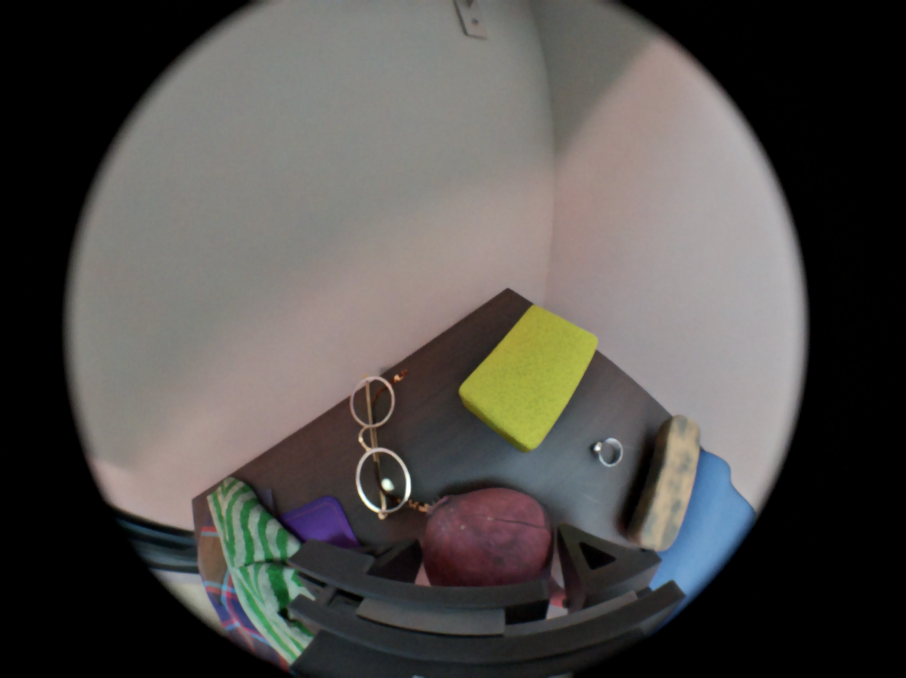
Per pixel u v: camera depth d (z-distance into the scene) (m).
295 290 0.130
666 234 0.119
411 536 0.108
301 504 0.130
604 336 0.269
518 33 0.062
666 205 0.103
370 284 0.163
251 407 0.152
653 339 0.187
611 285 0.218
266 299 0.120
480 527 0.064
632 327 0.214
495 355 0.153
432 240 0.171
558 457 0.122
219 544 0.080
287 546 0.089
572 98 0.107
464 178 0.149
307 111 0.067
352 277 0.151
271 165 0.077
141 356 0.060
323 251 0.127
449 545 0.061
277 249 0.108
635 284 0.183
